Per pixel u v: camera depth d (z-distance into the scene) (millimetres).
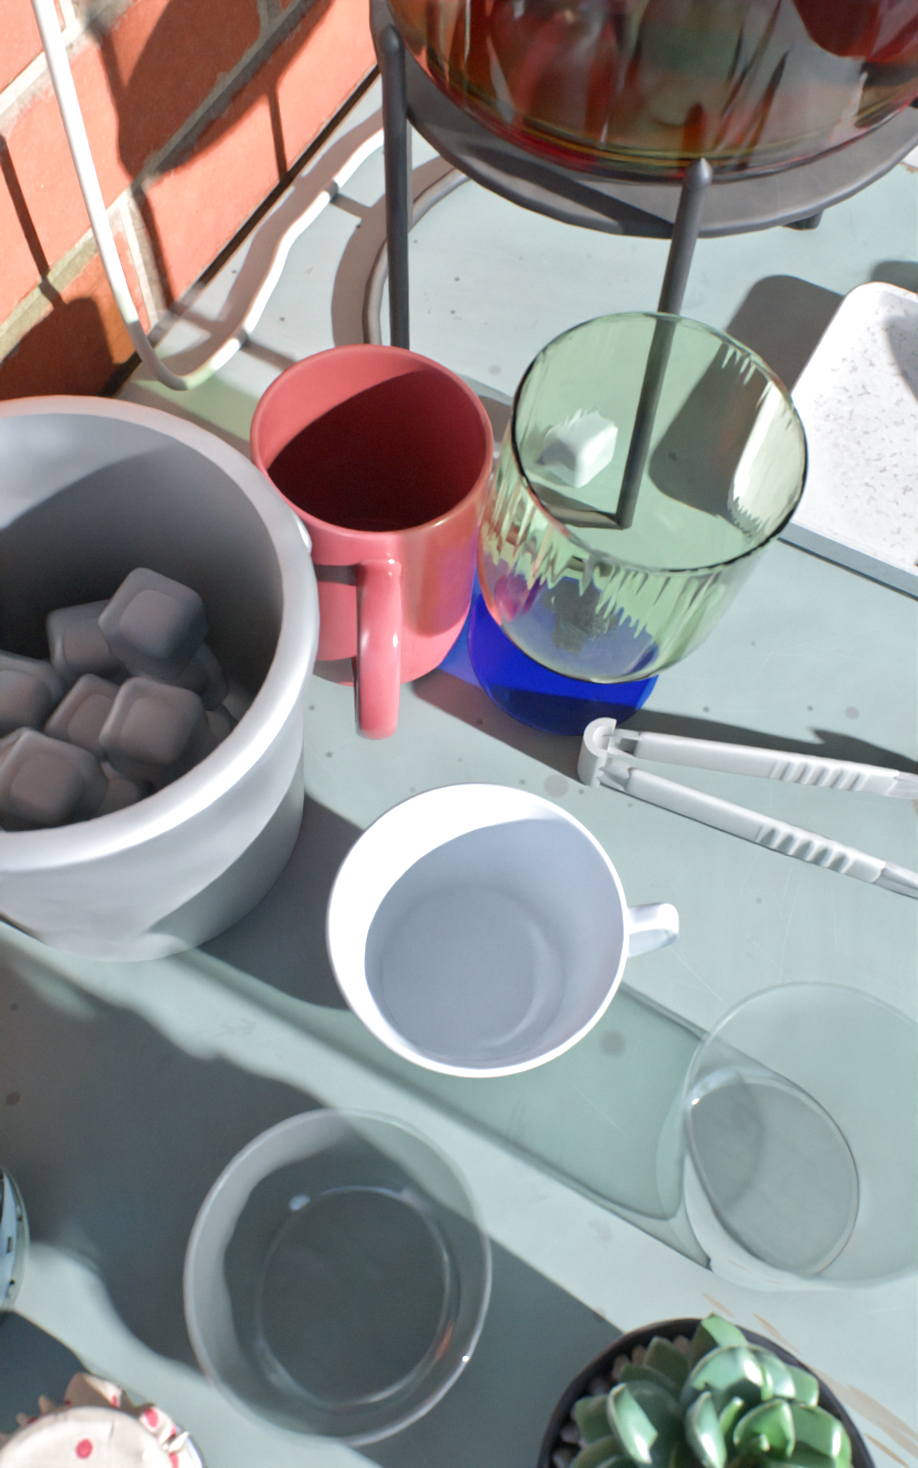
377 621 439
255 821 417
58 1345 429
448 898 470
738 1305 436
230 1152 453
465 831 438
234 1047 468
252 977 478
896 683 532
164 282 593
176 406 584
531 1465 417
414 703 525
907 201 637
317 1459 417
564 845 426
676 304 445
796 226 631
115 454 421
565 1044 390
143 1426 357
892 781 492
